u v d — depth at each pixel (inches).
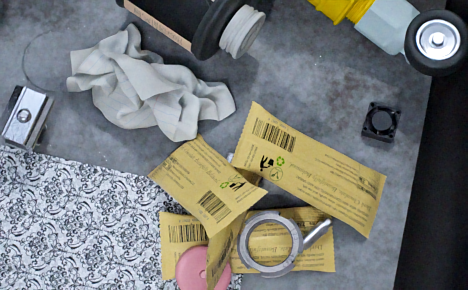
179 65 46.31
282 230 44.78
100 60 45.78
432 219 43.94
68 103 46.97
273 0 48.15
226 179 42.43
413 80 47.22
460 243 43.45
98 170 46.12
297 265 44.76
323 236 45.04
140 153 46.42
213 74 47.30
